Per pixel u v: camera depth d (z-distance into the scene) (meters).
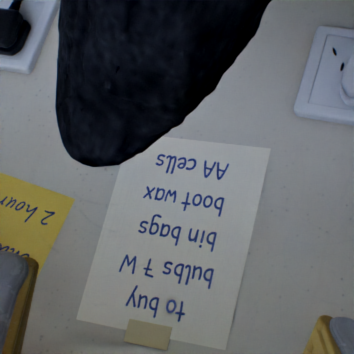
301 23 0.661
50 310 0.622
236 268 0.590
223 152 0.633
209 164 0.632
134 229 0.628
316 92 0.622
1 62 0.729
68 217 0.651
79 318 0.611
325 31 0.641
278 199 0.604
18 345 0.130
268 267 0.584
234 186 0.618
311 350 0.159
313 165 0.606
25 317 0.137
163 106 0.305
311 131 0.618
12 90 0.723
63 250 0.640
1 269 0.142
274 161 0.617
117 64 0.301
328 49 0.634
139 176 0.646
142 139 0.326
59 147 0.682
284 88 0.641
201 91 0.313
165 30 0.291
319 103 0.617
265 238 0.594
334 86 0.619
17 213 0.667
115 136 0.326
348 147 0.604
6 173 0.687
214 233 0.607
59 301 0.623
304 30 0.657
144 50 0.295
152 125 0.318
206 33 0.291
